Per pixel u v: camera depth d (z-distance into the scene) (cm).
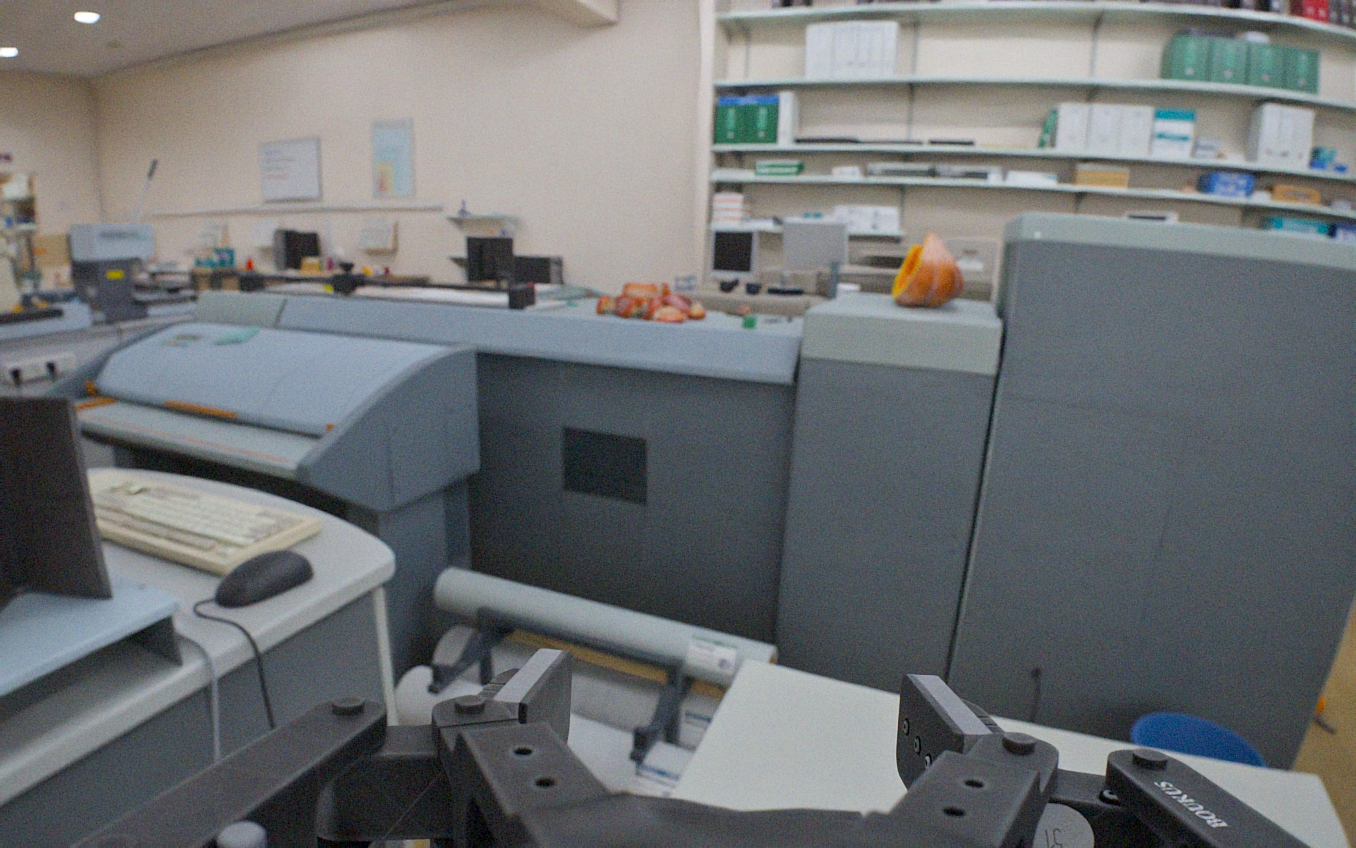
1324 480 139.2
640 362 201.5
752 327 211.1
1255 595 150.1
